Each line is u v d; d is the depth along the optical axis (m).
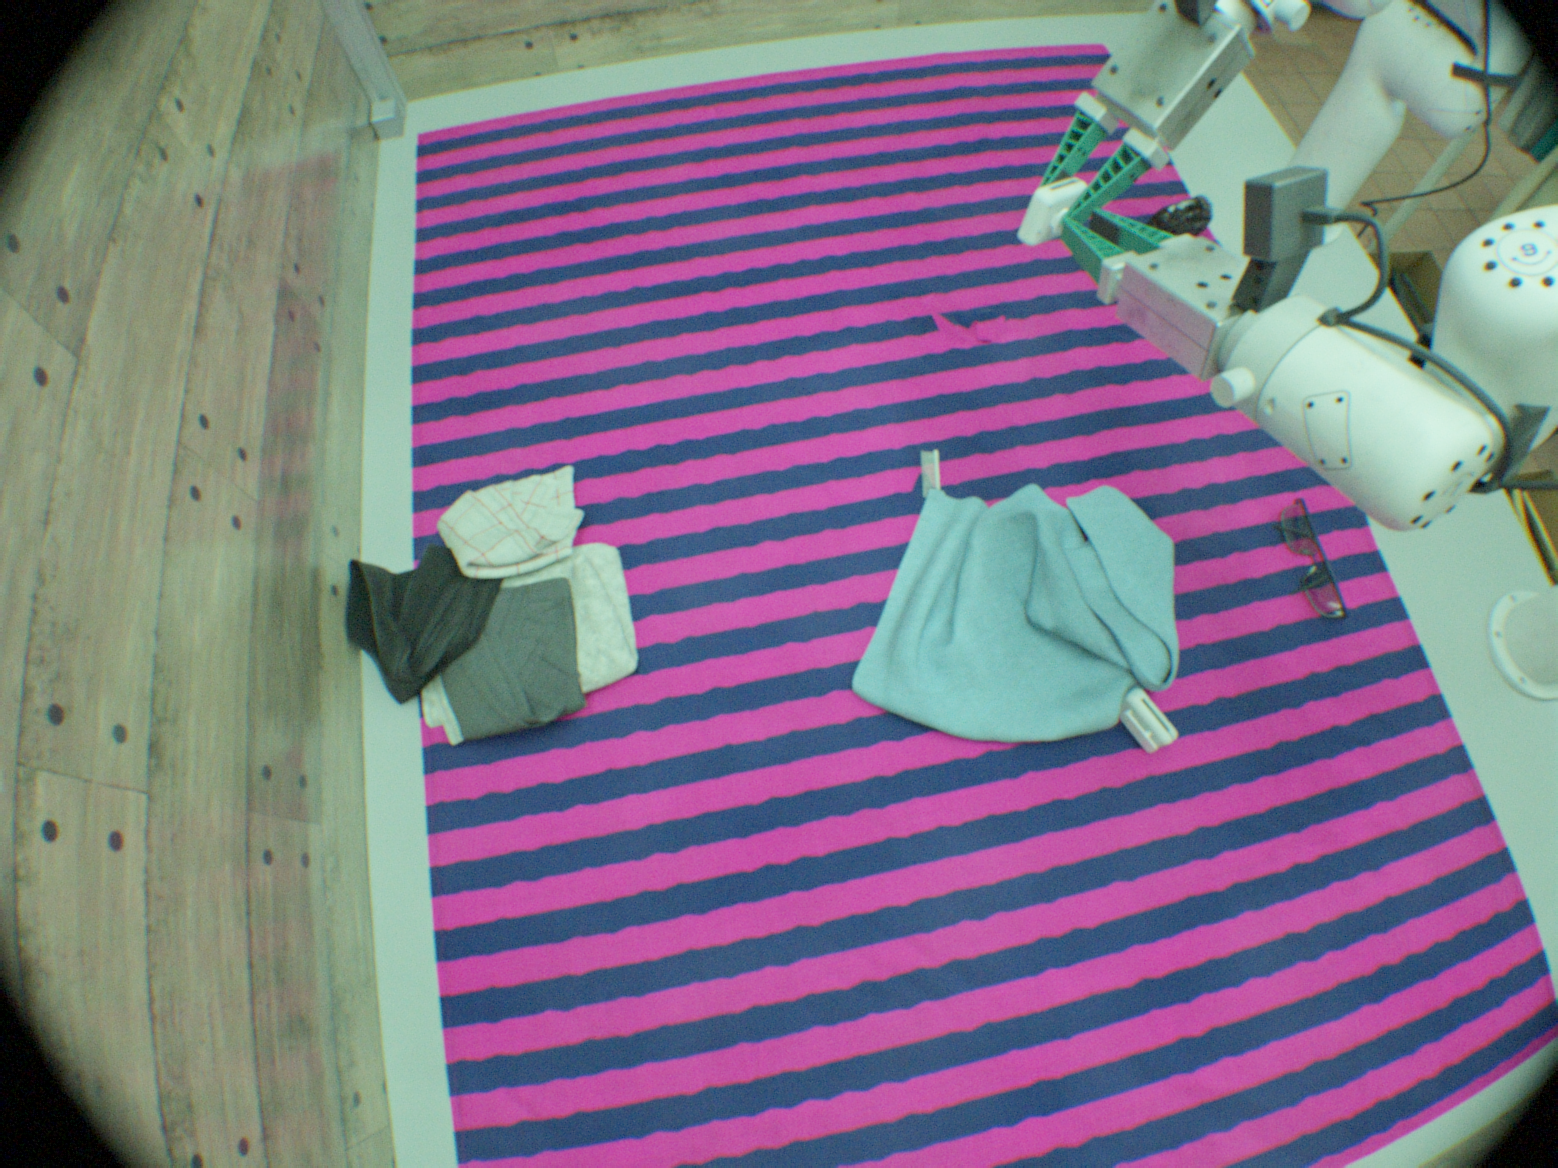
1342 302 0.938
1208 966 0.656
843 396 0.872
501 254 0.947
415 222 0.970
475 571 0.737
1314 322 0.402
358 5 0.904
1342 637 0.770
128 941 0.387
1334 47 2.481
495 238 0.957
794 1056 0.631
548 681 0.709
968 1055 0.631
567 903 0.674
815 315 0.913
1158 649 0.703
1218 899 0.677
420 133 1.035
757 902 0.677
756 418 0.860
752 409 0.864
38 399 0.392
